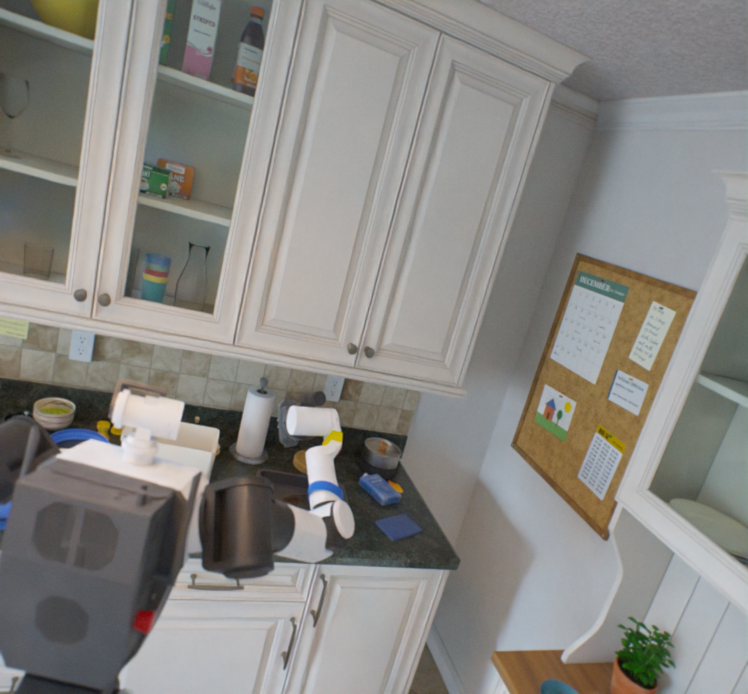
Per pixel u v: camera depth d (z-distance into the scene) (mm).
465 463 2557
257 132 1527
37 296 1494
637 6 1266
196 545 953
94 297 1672
